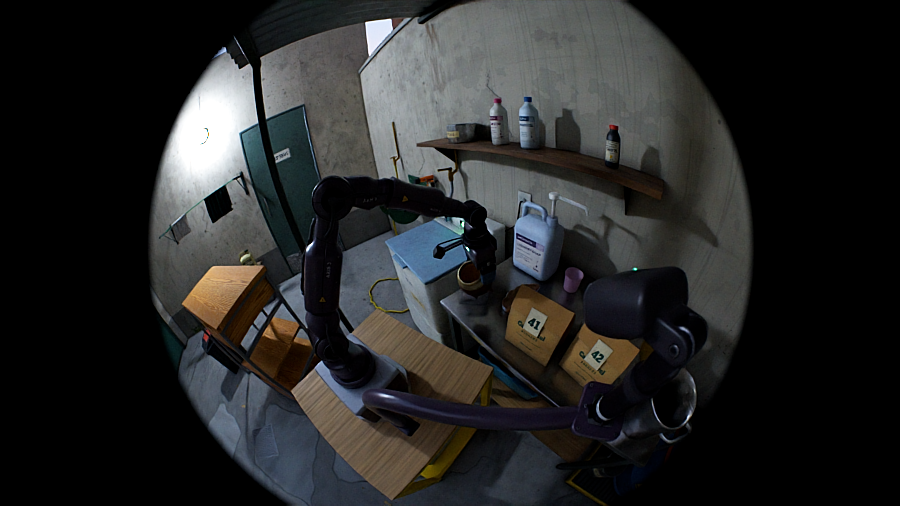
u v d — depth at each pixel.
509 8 0.465
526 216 0.810
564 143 0.685
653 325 0.079
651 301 0.081
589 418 0.131
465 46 0.761
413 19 0.863
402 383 0.505
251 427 0.736
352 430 0.445
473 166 1.184
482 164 1.118
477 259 0.518
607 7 0.209
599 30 0.302
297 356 1.196
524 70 0.634
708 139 0.209
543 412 0.153
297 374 1.068
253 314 0.807
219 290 0.750
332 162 2.285
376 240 2.994
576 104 0.558
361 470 0.331
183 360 0.925
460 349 0.988
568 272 0.768
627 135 0.462
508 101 0.785
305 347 1.272
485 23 0.595
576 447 0.610
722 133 0.151
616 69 0.359
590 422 0.127
